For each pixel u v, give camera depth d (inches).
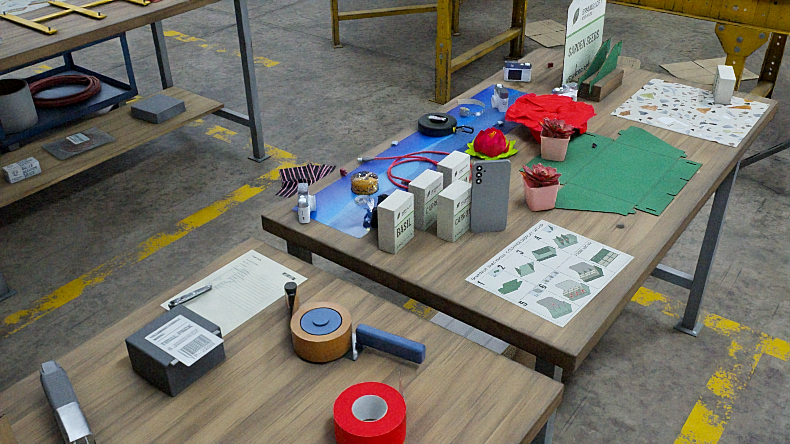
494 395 49.26
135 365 50.79
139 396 49.58
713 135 76.68
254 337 54.30
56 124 142.56
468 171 65.97
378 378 50.69
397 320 55.67
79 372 51.53
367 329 52.15
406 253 60.12
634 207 65.47
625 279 56.91
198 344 49.36
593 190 67.77
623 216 64.29
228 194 132.69
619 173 70.29
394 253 59.94
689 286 98.19
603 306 54.28
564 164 71.88
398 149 75.05
